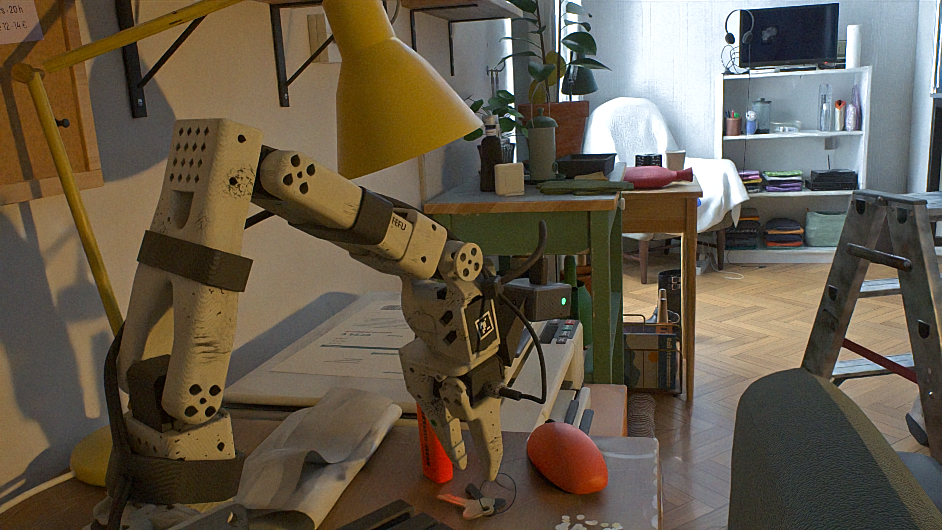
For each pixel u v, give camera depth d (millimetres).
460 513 565
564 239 1710
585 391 1035
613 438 670
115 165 769
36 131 653
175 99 866
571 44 2174
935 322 1550
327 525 559
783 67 4439
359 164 611
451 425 554
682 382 2594
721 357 2965
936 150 3696
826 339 1928
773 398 219
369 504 584
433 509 572
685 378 2777
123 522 347
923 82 4138
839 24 4327
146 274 386
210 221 359
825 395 209
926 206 1585
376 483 615
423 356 519
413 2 1641
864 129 4133
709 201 4098
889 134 4396
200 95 915
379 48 613
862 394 2554
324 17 1192
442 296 497
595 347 1739
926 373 1587
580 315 1924
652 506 559
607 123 4335
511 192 1785
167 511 354
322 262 1252
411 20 1710
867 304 3528
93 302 738
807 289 3828
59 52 679
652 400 2468
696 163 4320
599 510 558
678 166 2757
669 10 4505
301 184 390
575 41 2185
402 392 785
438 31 1940
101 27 750
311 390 804
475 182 2082
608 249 1683
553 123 1935
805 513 156
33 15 649
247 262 366
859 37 4107
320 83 1247
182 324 356
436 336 504
